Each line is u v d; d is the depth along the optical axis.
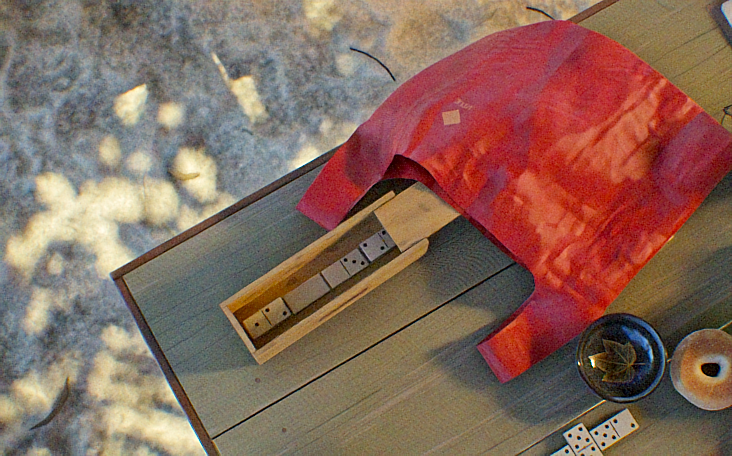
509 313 1.157
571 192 1.159
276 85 2.022
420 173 1.147
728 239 1.180
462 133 1.141
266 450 1.118
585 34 1.218
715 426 1.130
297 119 2.004
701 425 1.130
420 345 1.147
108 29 2.043
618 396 1.110
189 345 1.144
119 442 1.855
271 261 1.168
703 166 1.152
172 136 1.994
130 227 1.950
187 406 1.128
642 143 1.174
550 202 1.153
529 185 1.142
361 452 1.119
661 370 1.106
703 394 1.110
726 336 1.129
